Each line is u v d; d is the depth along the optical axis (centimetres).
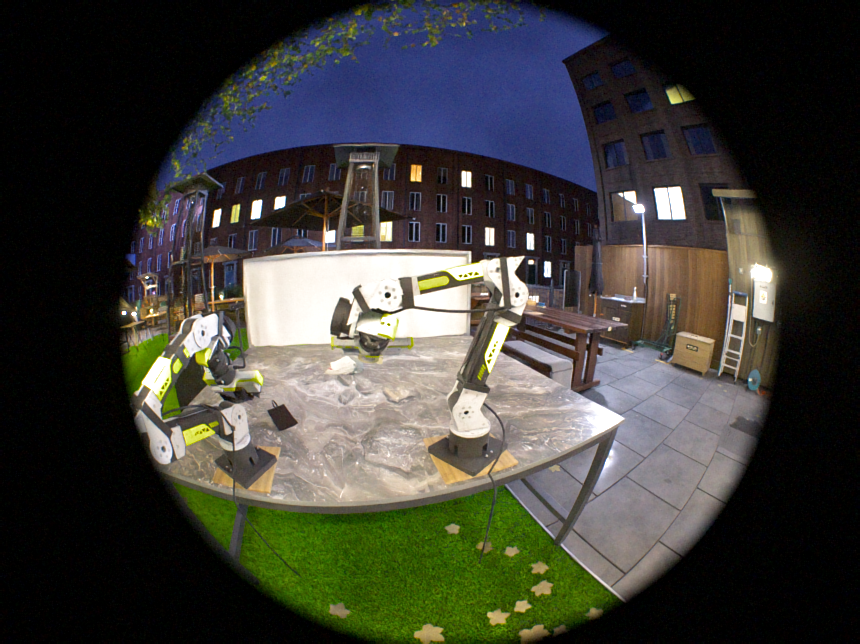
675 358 300.0
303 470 47.2
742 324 189.2
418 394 94.4
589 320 262.7
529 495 124.7
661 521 68.8
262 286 137.2
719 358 245.8
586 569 60.2
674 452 124.4
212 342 36.3
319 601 40.7
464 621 42.6
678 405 190.5
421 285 47.5
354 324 46.4
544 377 109.4
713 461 88.7
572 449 60.1
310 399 83.2
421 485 48.6
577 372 255.8
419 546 90.4
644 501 92.0
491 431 70.6
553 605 44.4
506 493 129.5
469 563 79.6
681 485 87.7
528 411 81.1
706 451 104.4
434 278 47.8
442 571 74.4
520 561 77.6
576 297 579.6
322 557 69.5
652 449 139.1
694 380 237.9
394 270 165.6
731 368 209.5
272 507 36.0
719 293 244.8
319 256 146.8
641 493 99.9
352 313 45.6
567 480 132.4
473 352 56.8
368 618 39.2
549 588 55.9
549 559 75.1
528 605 47.5
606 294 518.2
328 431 65.6
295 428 63.8
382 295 46.3
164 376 19.3
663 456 125.8
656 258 378.9
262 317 140.2
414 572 72.8
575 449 62.3
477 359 52.7
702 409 165.2
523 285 52.4
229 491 30.8
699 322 294.1
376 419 75.3
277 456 48.5
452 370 119.4
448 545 91.9
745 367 177.3
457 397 56.1
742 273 179.1
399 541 92.3
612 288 499.7
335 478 47.2
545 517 104.8
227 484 31.6
